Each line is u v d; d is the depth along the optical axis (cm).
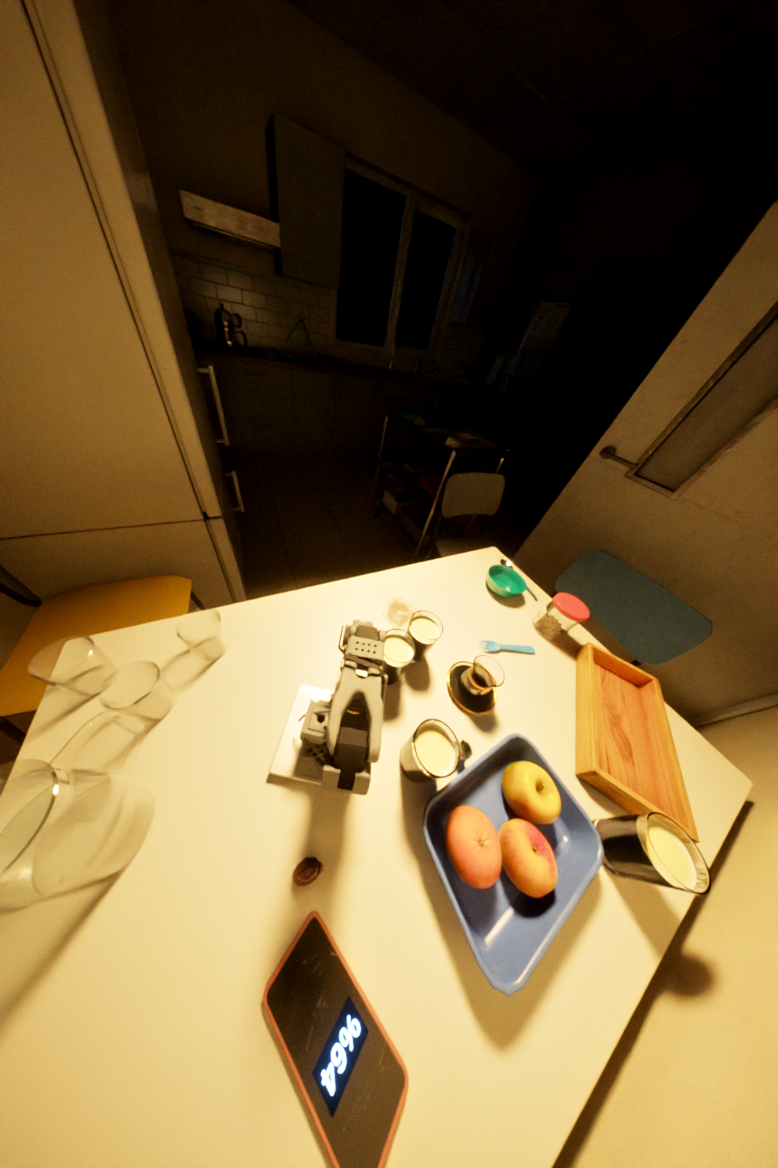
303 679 51.2
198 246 200.3
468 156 226.7
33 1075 22.9
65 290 53.3
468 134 218.4
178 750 40.4
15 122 41.4
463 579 81.0
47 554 84.0
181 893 31.0
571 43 144.5
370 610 66.3
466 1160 23.3
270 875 33.1
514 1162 23.6
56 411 64.0
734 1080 24.8
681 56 139.4
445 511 132.4
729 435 83.6
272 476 253.1
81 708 42.2
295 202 185.5
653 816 36.4
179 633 53.9
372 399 277.4
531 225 269.6
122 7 139.4
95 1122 22.1
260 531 190.2
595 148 208.0
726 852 45.6
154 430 74.2
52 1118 21.9
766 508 78.7
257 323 241.9
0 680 65.0
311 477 265.0
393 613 66.7
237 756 41.1
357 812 38.6
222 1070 24.3
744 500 82.0
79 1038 24.3
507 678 58.7
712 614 91.9
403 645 49.8
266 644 55.2
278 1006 26.5
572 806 40.3
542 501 258.9
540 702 55.9
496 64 163.5
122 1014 25.4
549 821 37.5
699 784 49.2
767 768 57.9
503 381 325.9
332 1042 25.6
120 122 53.6
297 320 252.0
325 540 195.0
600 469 114.0
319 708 40.2
